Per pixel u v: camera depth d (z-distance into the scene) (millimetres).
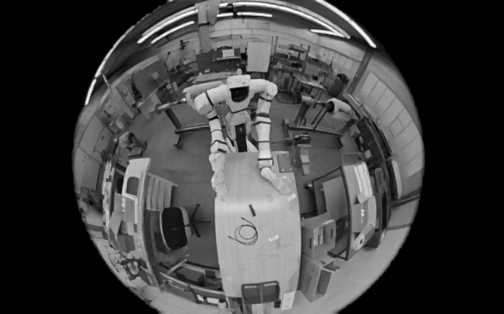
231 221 675
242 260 528
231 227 654
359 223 442
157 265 582
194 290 330
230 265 500
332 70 2822
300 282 399
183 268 716
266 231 644
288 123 1815
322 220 713
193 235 1221
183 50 2981
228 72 2055
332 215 1051
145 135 2141
